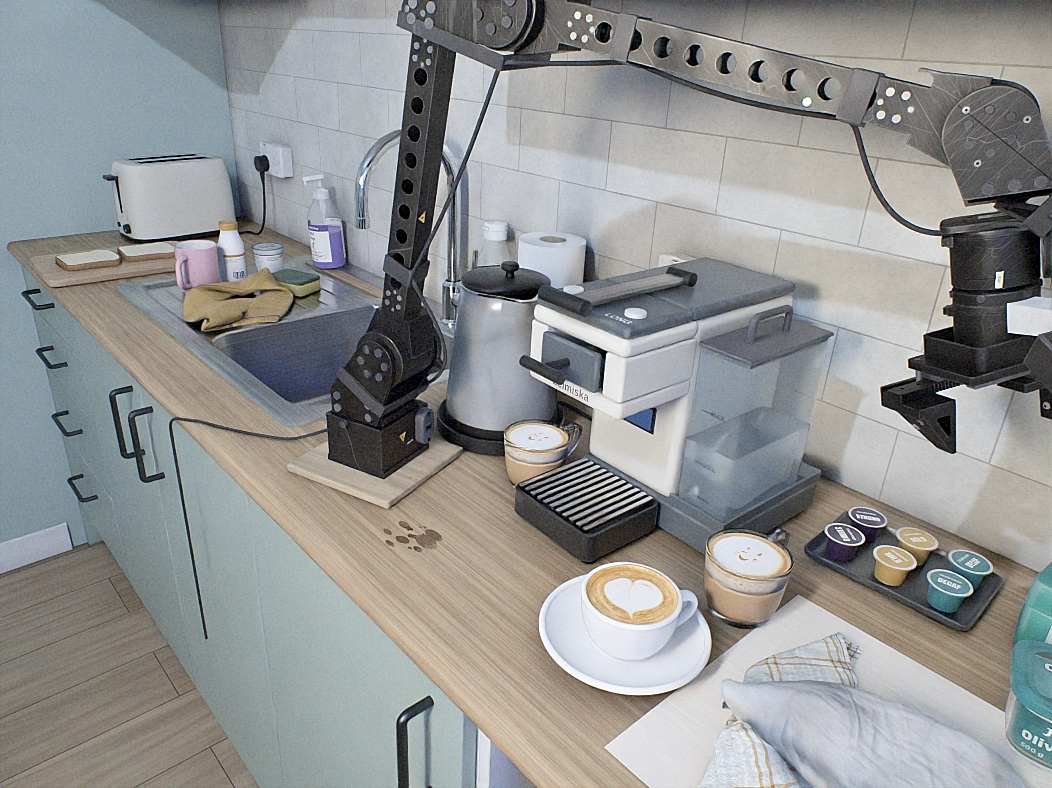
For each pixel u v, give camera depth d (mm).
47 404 2048
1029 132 506
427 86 735
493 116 1302
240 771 1582
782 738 598
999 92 506
